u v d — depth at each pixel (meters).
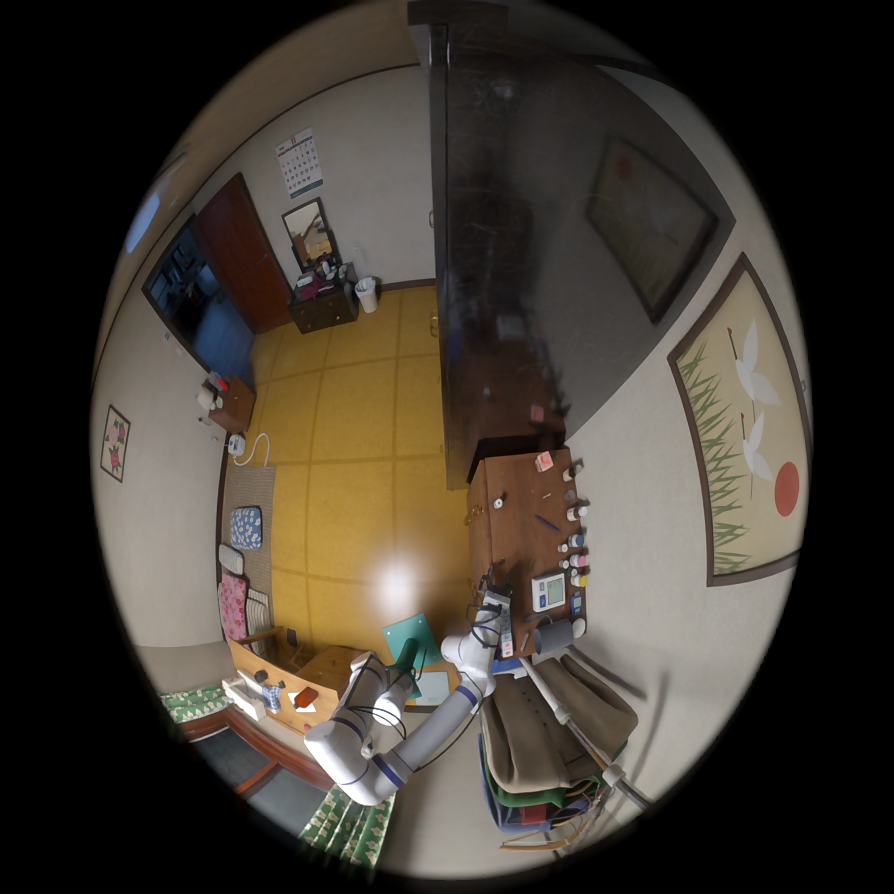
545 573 0.843
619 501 0.646
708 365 0.260
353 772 0.215
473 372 0.545
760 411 0.111
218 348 2.533
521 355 0.498
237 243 1.298
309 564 1.657
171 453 0.979
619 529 0.634
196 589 0.993
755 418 0.127
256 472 1.887
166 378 0.878
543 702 0.550
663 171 0.102
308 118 0.700
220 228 1.014
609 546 0.683
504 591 0.825
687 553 0.316
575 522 0.906
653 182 0.128
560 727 0.389
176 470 1.039
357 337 2.400
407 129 1.092
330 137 0.960
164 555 0.652
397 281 2.541
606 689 0.426
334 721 0.333
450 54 0.060
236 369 2.342
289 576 1.601
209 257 1.170
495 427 0.834
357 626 1.517
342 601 1.579
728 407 0.209
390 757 0.318
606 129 0.100
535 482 0.965
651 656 0.338
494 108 0.118
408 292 2.620
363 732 0.379
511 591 0.761
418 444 2.018
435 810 0.311
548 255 0.286
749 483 0.140
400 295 2.604
